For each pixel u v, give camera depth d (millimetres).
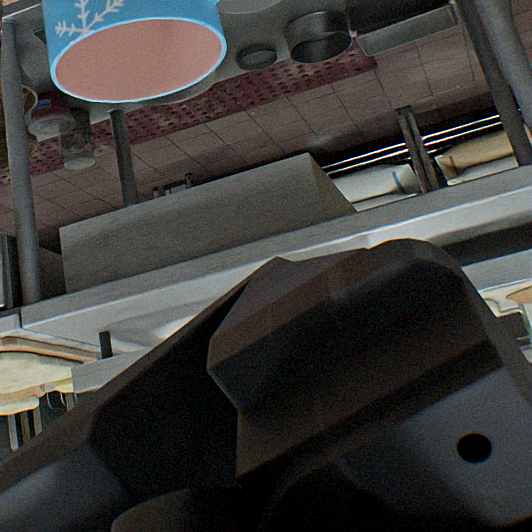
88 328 1674
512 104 2025
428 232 1480
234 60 2279
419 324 92
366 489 85
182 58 522
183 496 87
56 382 2094
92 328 1680
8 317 1596
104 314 1594
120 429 110
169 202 1651
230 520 91
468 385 81
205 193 1631
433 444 83
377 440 84
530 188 1354
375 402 86
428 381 85
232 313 119
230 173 3784
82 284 1652
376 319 95
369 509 87
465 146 3362
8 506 106
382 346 93
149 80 525
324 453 86
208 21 457
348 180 3458
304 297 99
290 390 97
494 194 1368
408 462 84
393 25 2104
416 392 85
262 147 3584
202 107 3097
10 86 1844
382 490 85
